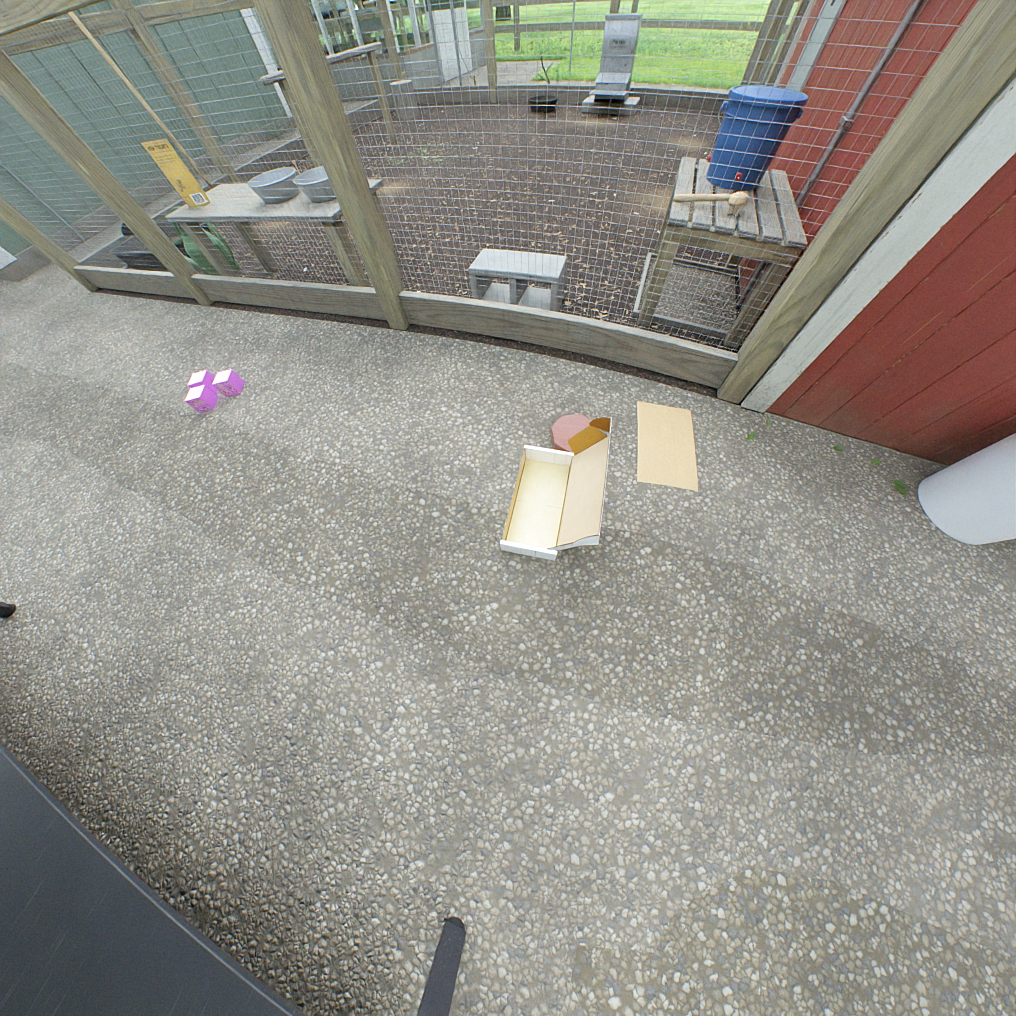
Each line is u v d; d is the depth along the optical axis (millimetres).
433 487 989
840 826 568
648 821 605
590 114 2956
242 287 1423
